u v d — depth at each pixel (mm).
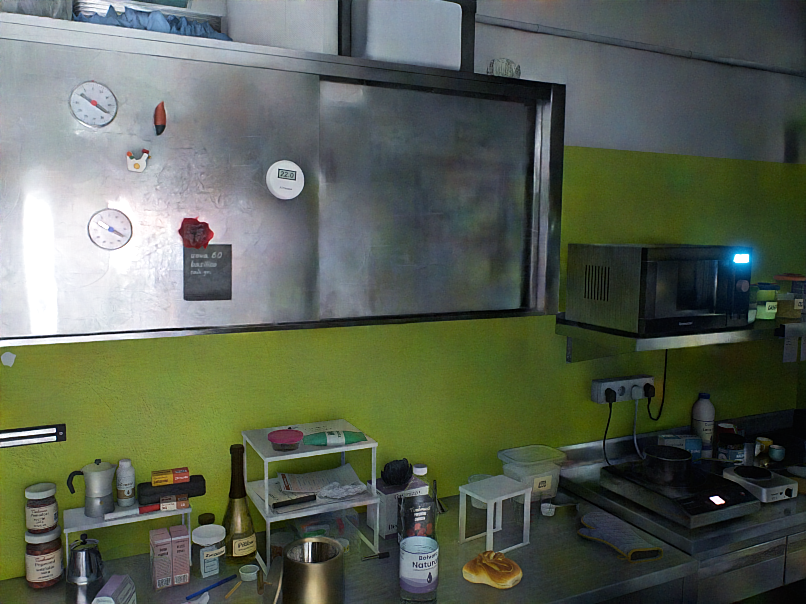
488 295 1953
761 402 3096
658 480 2259
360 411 2212
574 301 2480
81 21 1435
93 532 1888
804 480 2465
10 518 1794
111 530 1909
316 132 1651
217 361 1993
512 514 2244
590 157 2526
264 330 1637
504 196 1944
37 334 1429
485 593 1757
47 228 1418
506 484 2039
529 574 1856
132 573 1836
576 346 2529
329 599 1642
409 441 2304
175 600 1707
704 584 2065
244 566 1836
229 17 1661
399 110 1775
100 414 1866
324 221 1715
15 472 1789
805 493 2355
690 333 2309
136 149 1478
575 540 2062
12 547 1803
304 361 2111
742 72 2834
